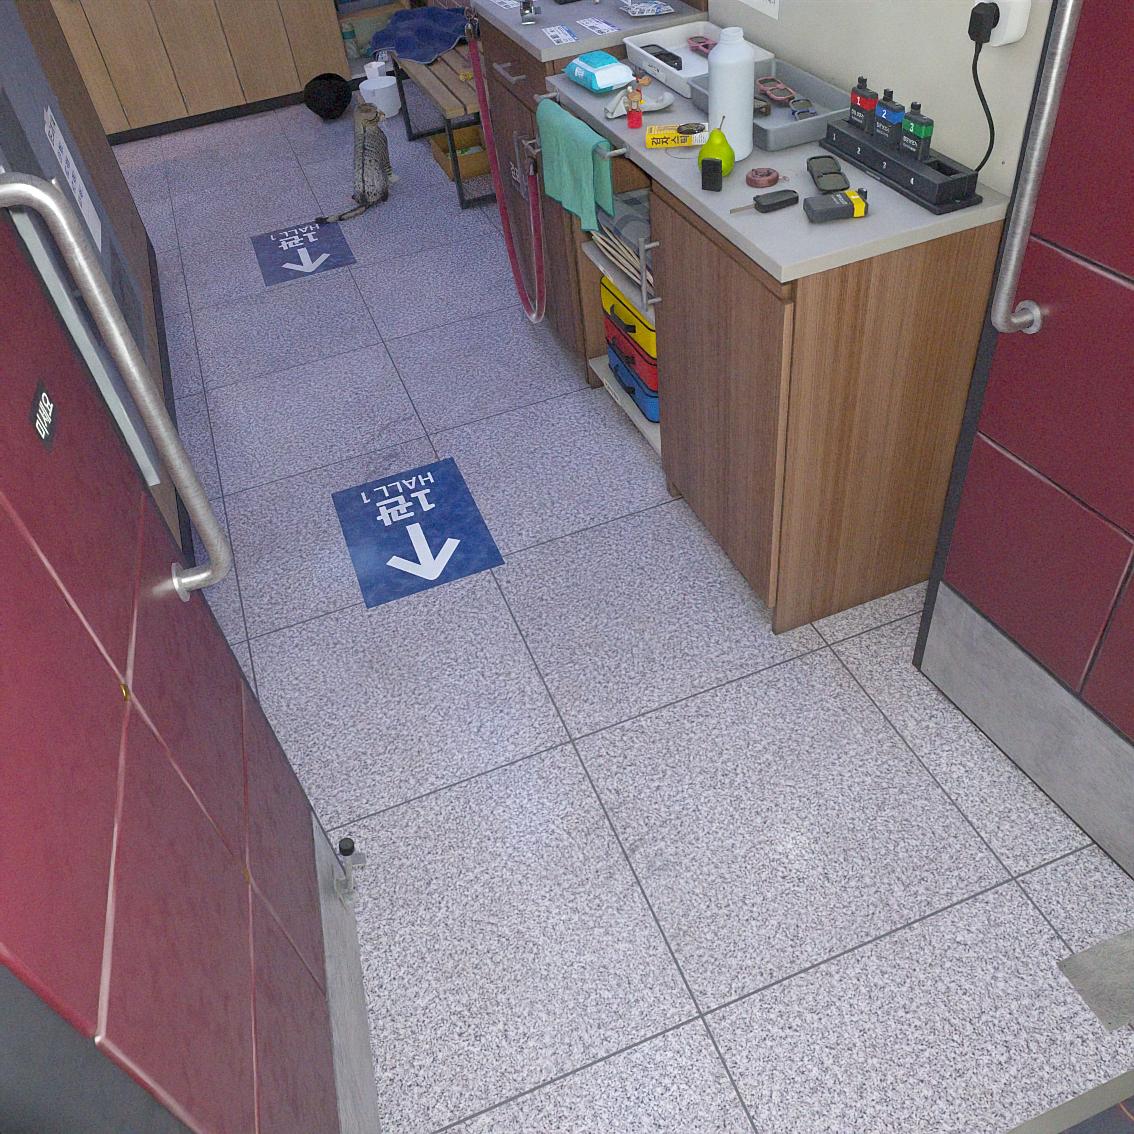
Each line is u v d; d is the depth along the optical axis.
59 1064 0.625
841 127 1.827
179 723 1.040
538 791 1.955
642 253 2.048
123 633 0.941
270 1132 0.981
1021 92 1.556
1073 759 1.697
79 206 1.572
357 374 3.188
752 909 1.730
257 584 2.493
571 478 2.675
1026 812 1.811
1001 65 1.577
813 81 2.032
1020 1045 1.525
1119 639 1.493
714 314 1.898
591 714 2.081
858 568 2.138
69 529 0.873
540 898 1.787
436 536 2.555
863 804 1.858
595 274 2.735
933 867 1.752
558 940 1.726
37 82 1.570
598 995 1.649
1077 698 1.635
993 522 1.657
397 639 2.301
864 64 1.903
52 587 0.801
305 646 2.315
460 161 4.228
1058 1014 1.552
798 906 1.725
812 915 1.711
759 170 1.799
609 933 1.725
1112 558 1.445
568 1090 1.545
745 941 1.690
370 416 3.000
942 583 1.856
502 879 1.823
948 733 1.953
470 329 3.324
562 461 2.734
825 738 1.975
